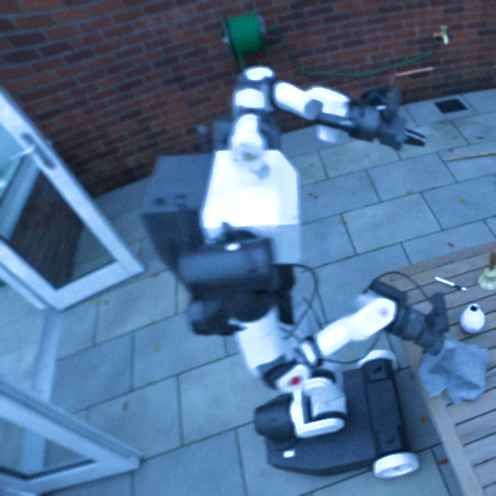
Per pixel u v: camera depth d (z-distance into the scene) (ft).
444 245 8.437
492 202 9.167
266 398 6.635
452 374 4.101
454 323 4.470
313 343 2.964
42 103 7.421
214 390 6.705
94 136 8.574
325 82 10.218
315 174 9.806
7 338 7.320
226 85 9.190
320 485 5.905
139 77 8.047
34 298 7.429
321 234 8.644
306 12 8.528
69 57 7.021
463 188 9.434
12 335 7.361
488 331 4.457
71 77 7.321
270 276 2.155
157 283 8.004
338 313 7.534
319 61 9.679
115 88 7.967
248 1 7.794
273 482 5.914
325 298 7.721
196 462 6.041
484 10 10.012
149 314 7.575
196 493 5.789
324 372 4.359
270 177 2.511
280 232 2.437
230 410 6.516
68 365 6.954
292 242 2.592
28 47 6.608
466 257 4.975
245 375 6.859
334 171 9.848
